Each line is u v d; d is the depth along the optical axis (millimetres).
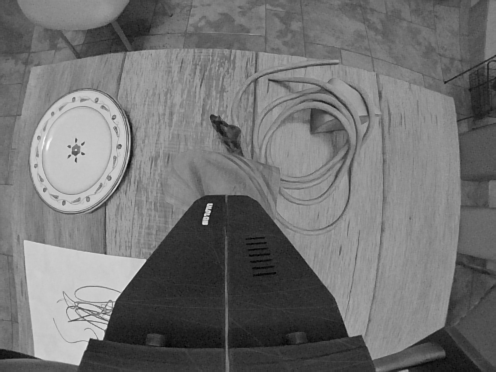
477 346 657
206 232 81
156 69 243
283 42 1042
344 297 250
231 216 89
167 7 931
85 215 236
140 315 52
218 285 61
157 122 242
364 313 251
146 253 239
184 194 229
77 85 238
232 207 95
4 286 938
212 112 245
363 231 252
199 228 82
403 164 256
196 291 59
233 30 1030
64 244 234
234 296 59
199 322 51
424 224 257
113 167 226
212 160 165
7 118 956
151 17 1011
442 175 260
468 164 952
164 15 1014
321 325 51
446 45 1108
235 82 247
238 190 112
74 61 238
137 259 238
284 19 1046
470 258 1086
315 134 251
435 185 259
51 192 222
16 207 230
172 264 67
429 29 1103
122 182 239
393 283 253
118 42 1000
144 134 241
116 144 227
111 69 241
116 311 52
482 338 666
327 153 251
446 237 259
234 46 1029
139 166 240
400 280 254
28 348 226
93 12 538
